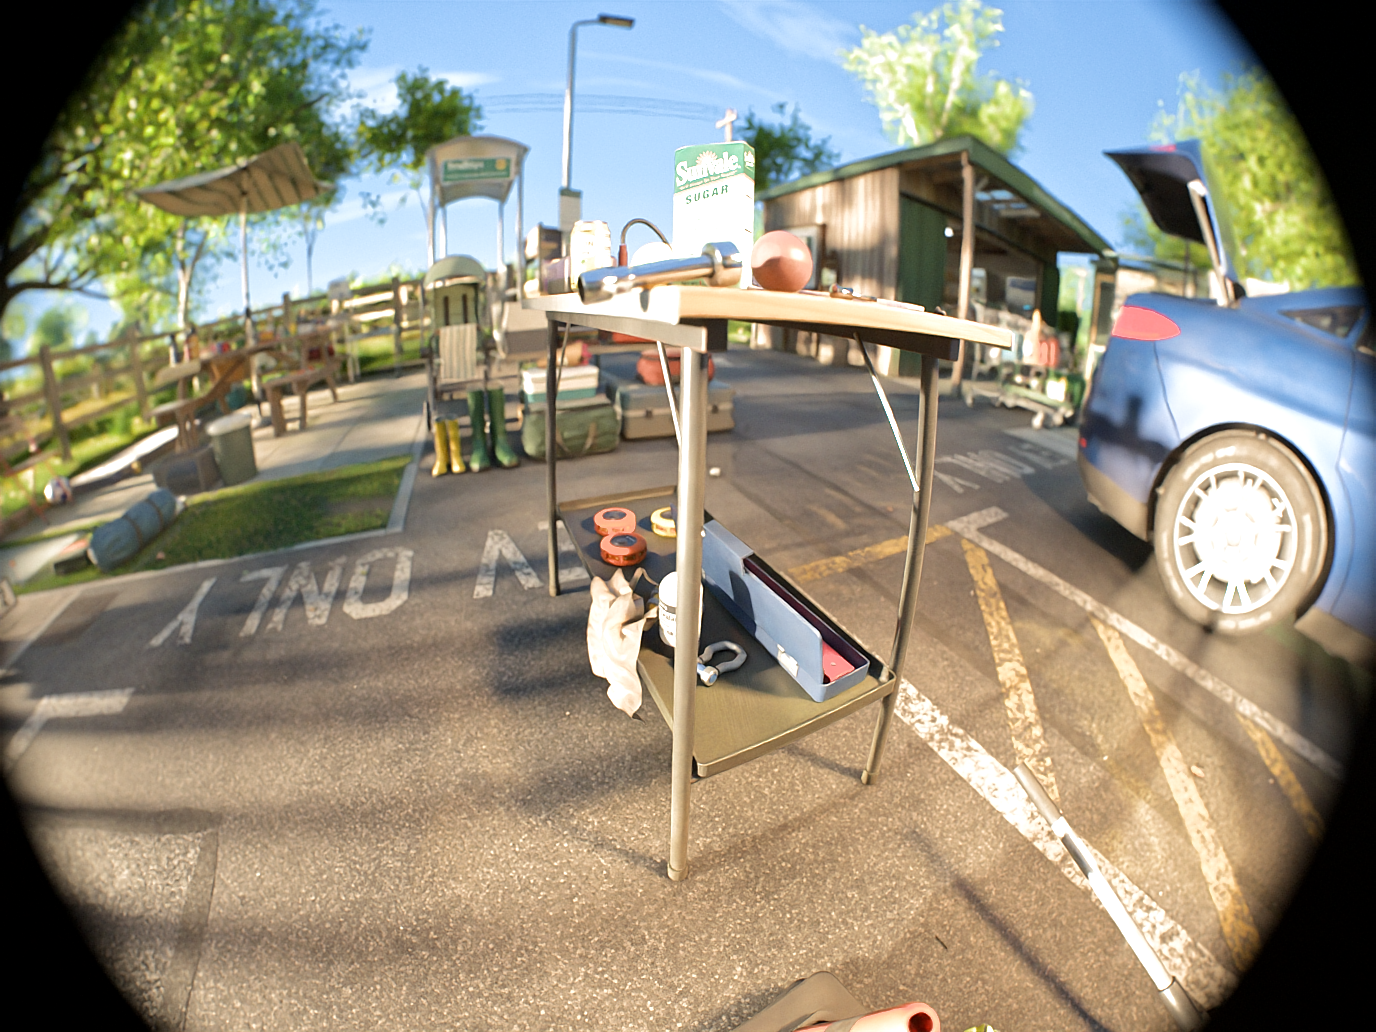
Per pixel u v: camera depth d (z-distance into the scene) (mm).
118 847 372
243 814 563
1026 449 2982
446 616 1229
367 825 636
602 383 4416
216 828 512
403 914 507
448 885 573
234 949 345
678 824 584
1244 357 787
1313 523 608
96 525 1492
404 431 3001
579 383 2641
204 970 292
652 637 819
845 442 2826
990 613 1247
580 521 1222
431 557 1511
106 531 1120
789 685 712
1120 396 1304
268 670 924
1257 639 883
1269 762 497
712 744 610
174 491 1876
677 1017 425
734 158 468
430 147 5742
